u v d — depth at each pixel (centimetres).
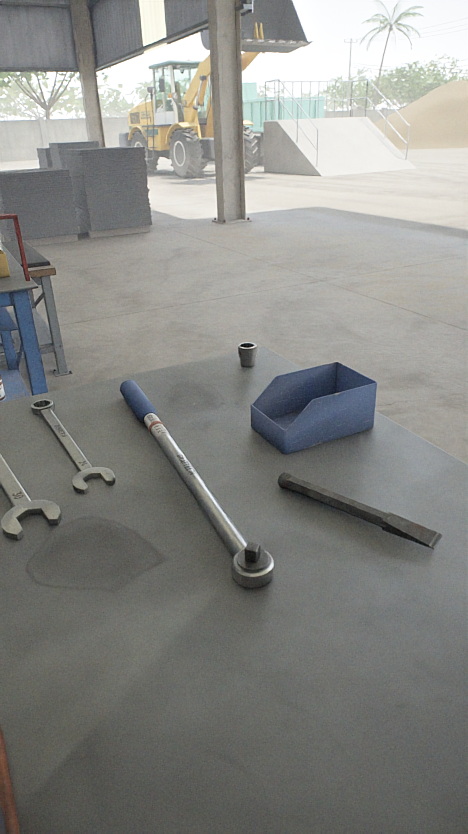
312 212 915.8
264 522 65.7
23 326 180.2
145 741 42.6
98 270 583.7
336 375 90.3
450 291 462.2
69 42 1312.8
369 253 609.6
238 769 40.4
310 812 37.7
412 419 265.8
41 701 45.9
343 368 88.3
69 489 73.3
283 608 53.8
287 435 77.6
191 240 723.3
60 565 60.4
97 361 349.2
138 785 39.7
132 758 41.4
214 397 96.9
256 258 608.1
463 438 248.1
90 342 381.7
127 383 95.6
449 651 48.8
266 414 87.1
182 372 107.5
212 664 48.5
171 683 47.0
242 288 495.9
